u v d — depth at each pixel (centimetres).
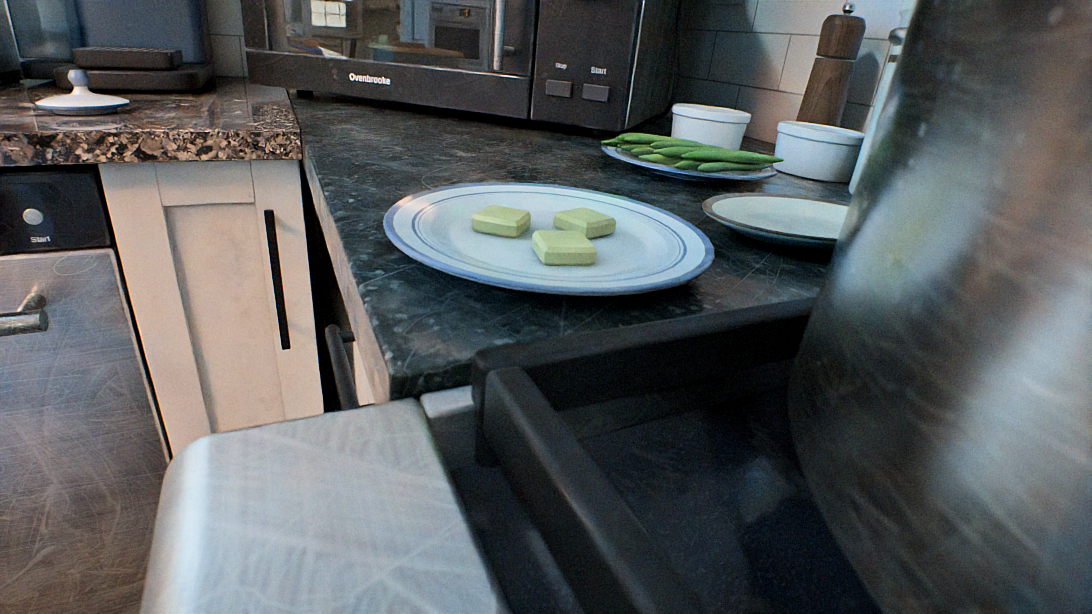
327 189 34.1
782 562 14.8
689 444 19.2
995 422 7.0
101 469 61.9
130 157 47.5
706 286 25.0
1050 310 6.3
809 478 11.4
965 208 7.7
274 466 13.4
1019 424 6.6
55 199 49.2
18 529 60.5
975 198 7.5
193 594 10.1
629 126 65.2
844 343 10.8
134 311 56.3
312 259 121.4
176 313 58.2
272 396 68.2
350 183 35.9
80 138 45.3
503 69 62.4
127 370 58.6
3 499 58.3
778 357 21.6
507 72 62.4
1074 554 5.9
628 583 9.5
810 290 25.8
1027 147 6.7
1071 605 5.9
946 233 8.1
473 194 31.5
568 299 22.4
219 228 57.2
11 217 48.2
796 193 46.7
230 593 10.2
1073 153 6.1
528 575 13.8
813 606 13.6
